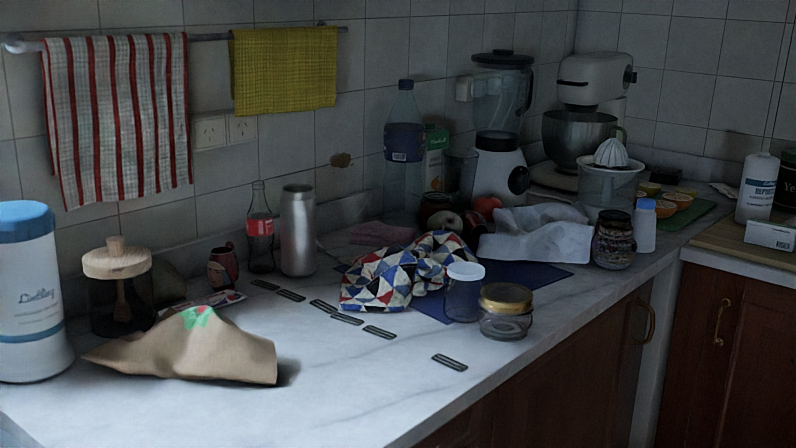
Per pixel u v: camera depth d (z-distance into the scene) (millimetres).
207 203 1374
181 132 1220
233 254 1306
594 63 1902
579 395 1476
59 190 1151
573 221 1562
